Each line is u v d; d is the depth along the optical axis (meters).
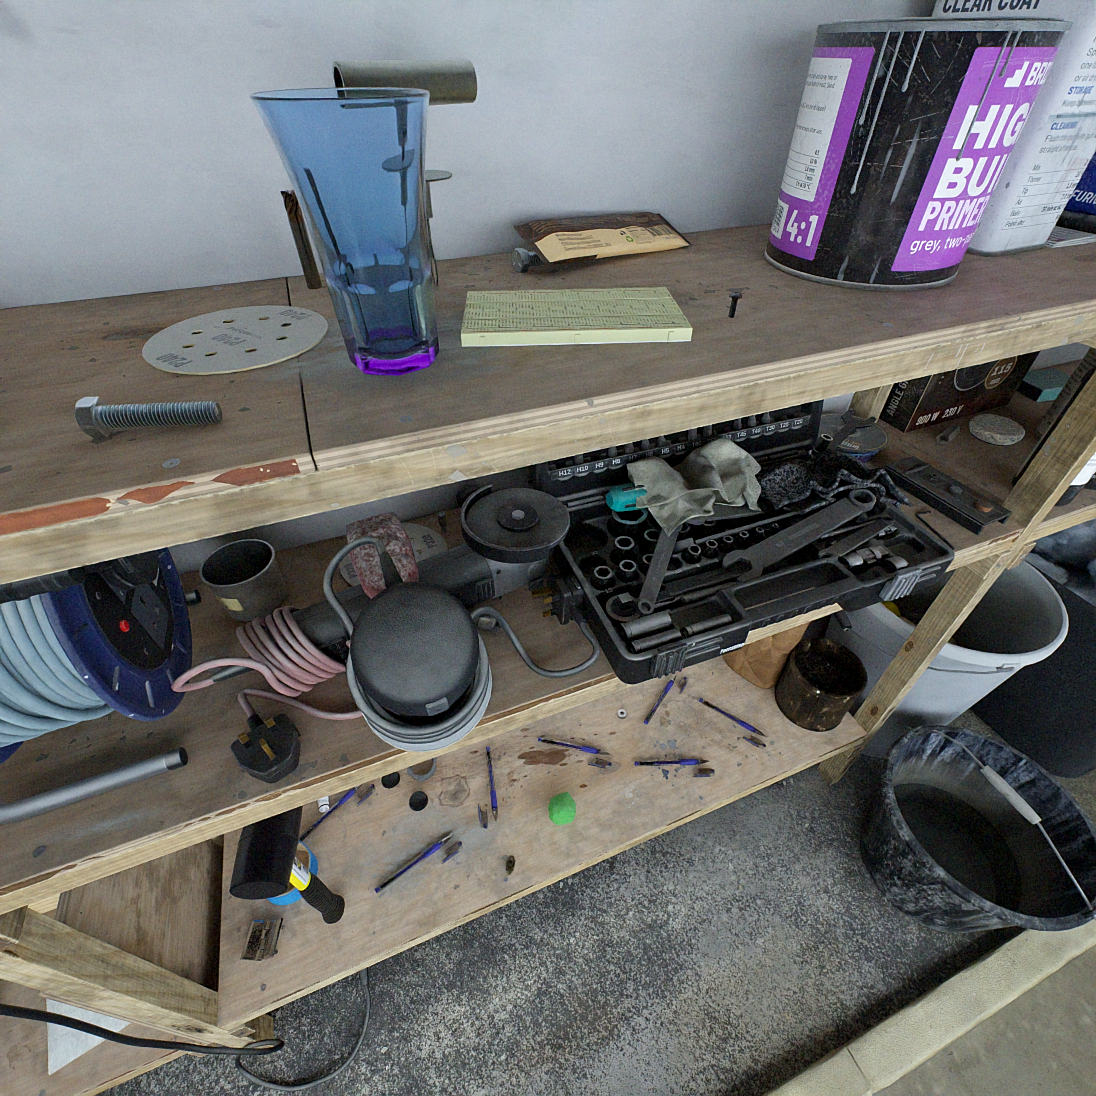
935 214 0.440
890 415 0.912
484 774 1.026
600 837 0.944
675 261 0.545
